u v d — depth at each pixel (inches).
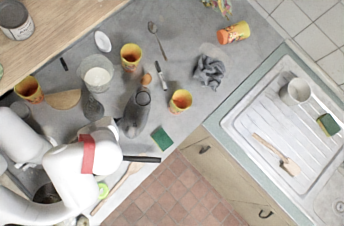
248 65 54.74
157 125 48.96
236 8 56.95
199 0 55.52
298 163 52.55
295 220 49.98
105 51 49.22
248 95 53.22
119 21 51.68
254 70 55.91
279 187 50.61
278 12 54.39
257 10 57.76
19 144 32.78
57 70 47.75
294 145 53.17
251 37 56.18
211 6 55.96
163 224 78.93
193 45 53.45
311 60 56.30
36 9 29.38
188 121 50.14
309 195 51.36
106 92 48.51
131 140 47.60
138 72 50.32
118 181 45.84
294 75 56.17
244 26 52.78
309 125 54.65
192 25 54.29
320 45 52.61
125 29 51.57
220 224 81.90
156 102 49.79
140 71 50.43
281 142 52.81
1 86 27.16
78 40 48.73
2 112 33.47
